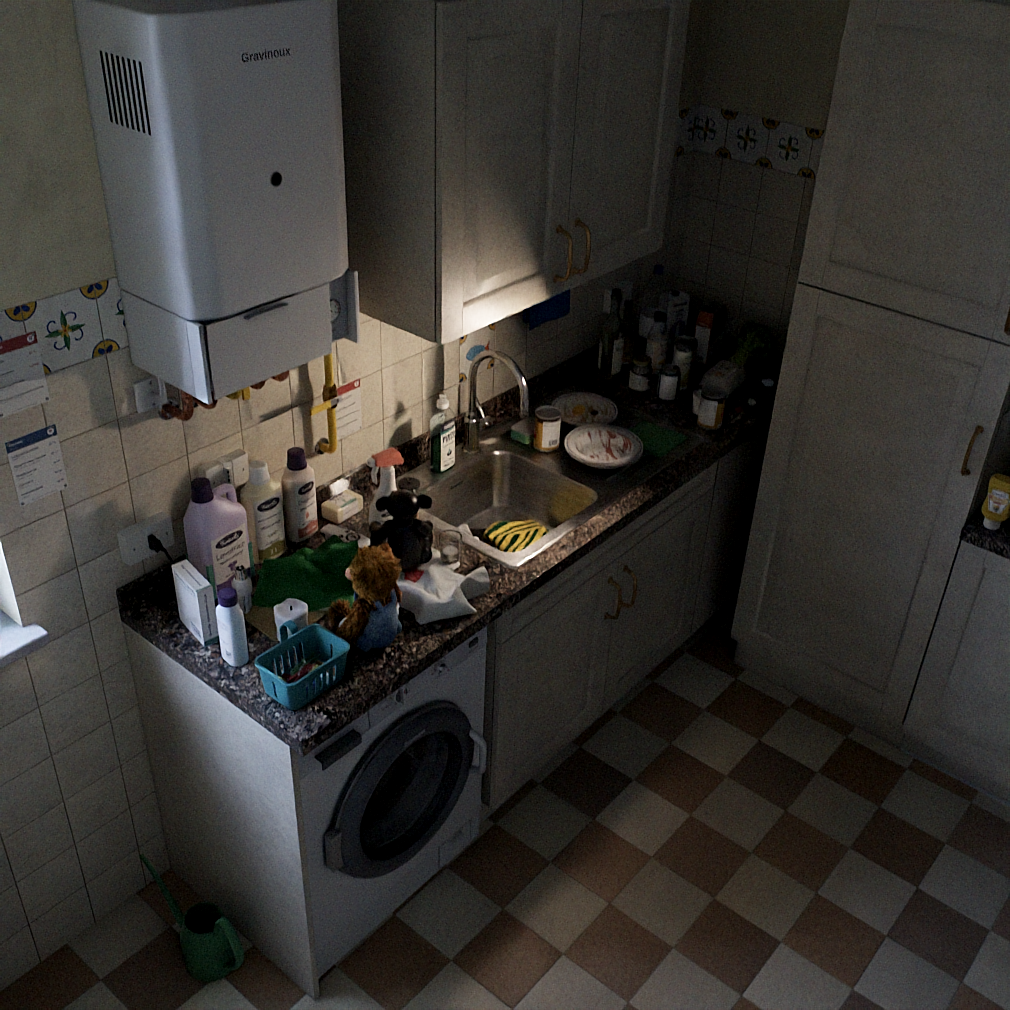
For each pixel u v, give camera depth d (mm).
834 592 3274
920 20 2491
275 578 2532
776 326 3711
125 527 2393
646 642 3397
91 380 2189
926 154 2600
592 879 2970
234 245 2013
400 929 2816
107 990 2643
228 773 2431
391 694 2428
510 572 2629
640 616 3286
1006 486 2797
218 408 2471
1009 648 2973
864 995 2713
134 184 1976
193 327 2038
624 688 3397
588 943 2804
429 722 2530
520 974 2723
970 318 2686
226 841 2600
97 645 2457
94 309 2134
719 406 3227
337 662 2242
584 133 2589
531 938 2809
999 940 2860
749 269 3692
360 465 2920
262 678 2218
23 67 1859
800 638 3427
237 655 2293
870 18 2559
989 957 2817
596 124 2623
